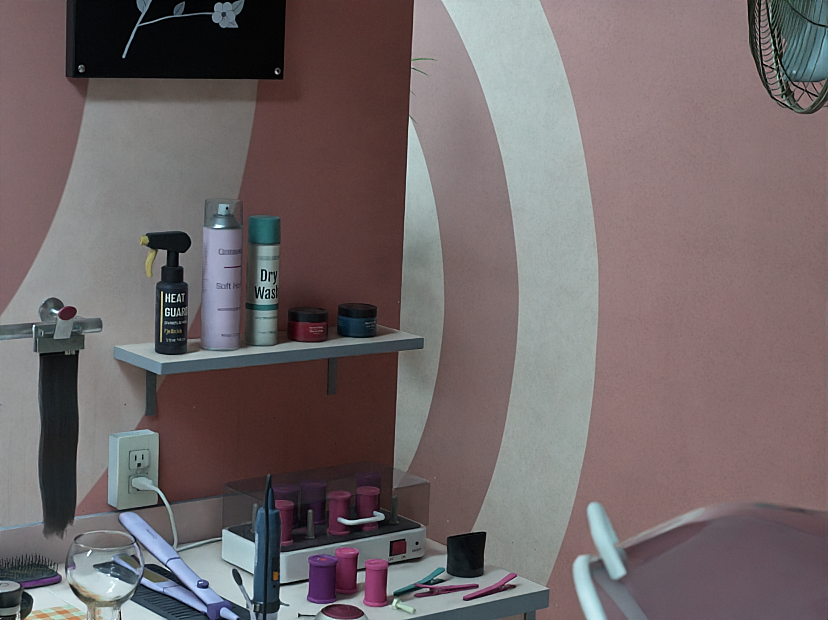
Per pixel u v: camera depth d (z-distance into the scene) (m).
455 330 4.956
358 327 3.059
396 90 3.165
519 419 4.771
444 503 5.046
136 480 2.918
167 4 2.839
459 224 4.911
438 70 4.937
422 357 5.079
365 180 3.156
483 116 4.802
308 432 3.168
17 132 2.748
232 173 2.990
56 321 2.653
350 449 3.230
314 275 3.123
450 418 4.999
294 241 3.086
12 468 2.833
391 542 2.955
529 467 4.753
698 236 4.226
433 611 2.752
